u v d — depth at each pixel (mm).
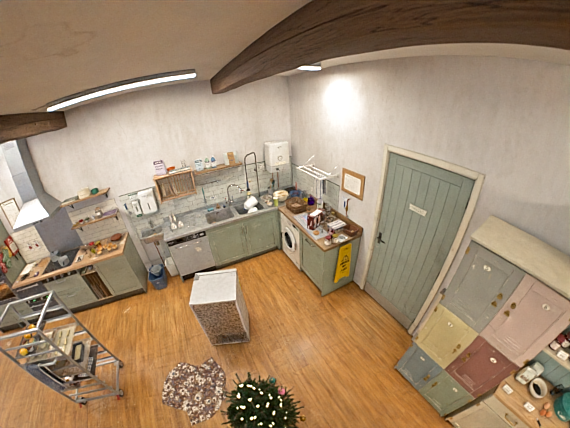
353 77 2084
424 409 1484
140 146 2654
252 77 1472
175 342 2333
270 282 3270
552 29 155
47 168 2031
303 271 3450
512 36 255
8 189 1748
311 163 3393
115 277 2659
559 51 430
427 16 349
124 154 2581
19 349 940
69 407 1301
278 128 3563
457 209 1519
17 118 1033
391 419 1478
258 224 3512
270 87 3174
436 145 1540
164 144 2817
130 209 2926
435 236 1779
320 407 1687
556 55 479
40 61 513
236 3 627
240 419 1078
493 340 930
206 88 2750
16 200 1872
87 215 2591
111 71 1131
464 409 1140
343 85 2258
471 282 1069
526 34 219
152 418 1484
